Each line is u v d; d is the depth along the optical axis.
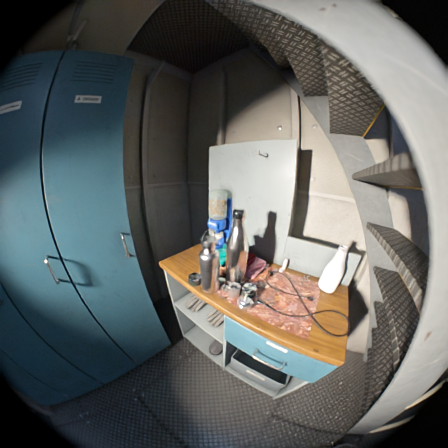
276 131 0.742
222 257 0.636
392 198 0.413
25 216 0.184
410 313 0.191
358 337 0.629
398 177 0.172
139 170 0.945
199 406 0.439
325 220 0.726
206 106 0.991
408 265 0.169
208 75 0.880
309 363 0.263
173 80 0.871
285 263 0.625
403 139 0.317
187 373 0.670
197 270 0.640
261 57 0.592
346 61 0.108
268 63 0.556
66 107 0.200
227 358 0.654
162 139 1.016
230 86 0.810
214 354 0.769
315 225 0.771
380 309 0.438
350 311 0.679
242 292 0.492
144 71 0.655
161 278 1.263
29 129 0.123
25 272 0.179
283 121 0.696
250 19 0.205
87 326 0.370
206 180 1.190
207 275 0.473
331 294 0.455
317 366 0.247
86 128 0.290
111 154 0.394
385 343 0.257
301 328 0.338
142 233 1.107
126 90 0.338
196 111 1.068
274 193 0.626
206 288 0.494
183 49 0.625
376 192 0.459
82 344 0.330
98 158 0.361
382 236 0.341
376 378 0.201
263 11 0.106
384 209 0.446
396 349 0.125
